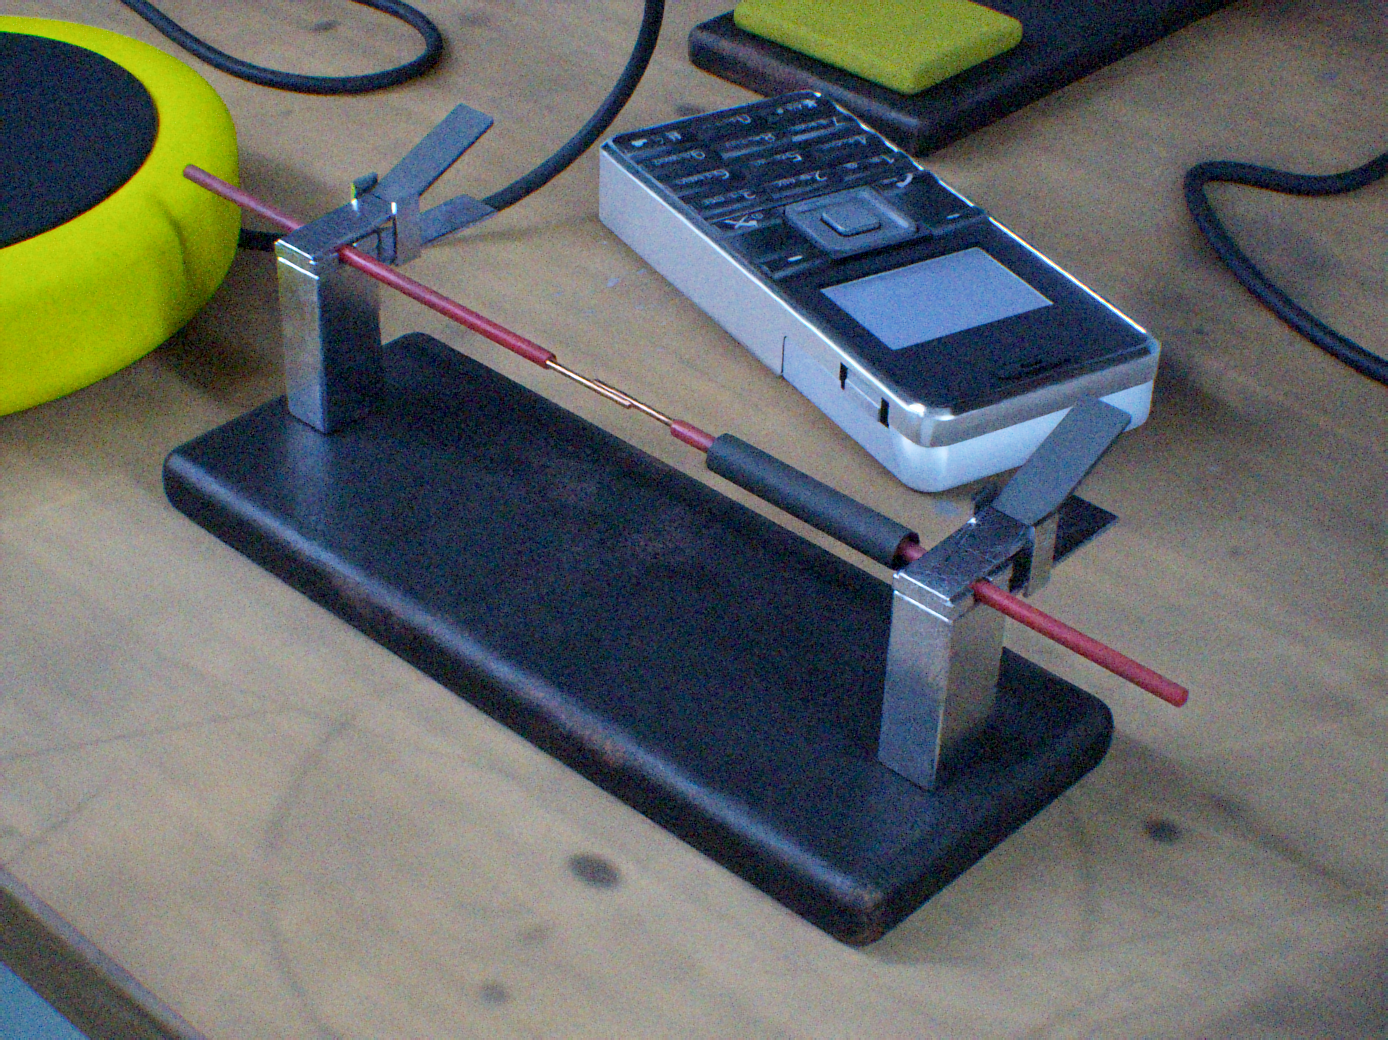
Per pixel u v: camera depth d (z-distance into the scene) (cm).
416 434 50.0
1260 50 69.1
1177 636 47.7
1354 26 70.8
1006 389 50.6
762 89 65.3
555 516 47.9
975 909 41.6
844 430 52.7
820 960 40.6
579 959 40.5
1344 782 44.4
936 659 40.2
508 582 46.2
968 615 40.0
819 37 64.2
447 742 44.7
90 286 51.0
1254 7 71.5
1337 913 41.7
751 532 47.6
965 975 40.4
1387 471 52.4
